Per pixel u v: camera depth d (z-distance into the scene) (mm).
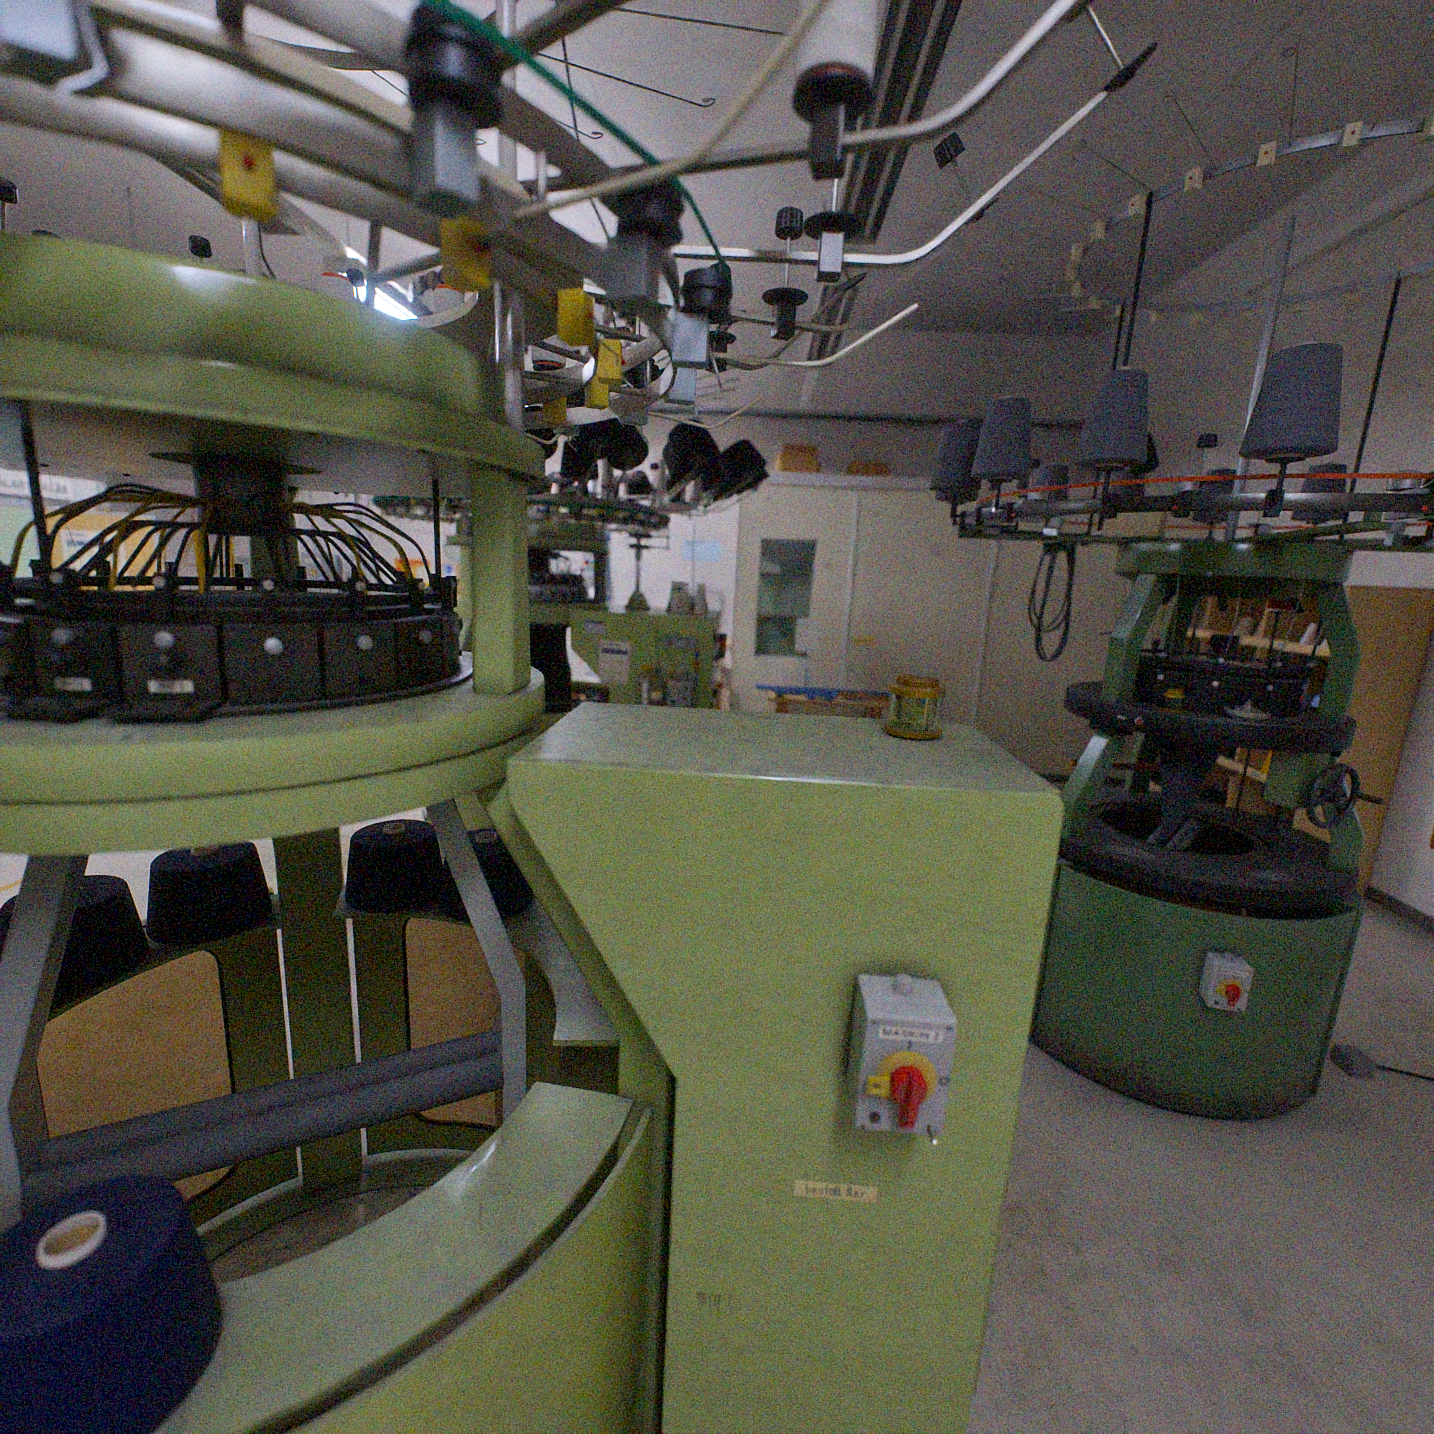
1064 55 3862
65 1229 647
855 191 2811
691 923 862
